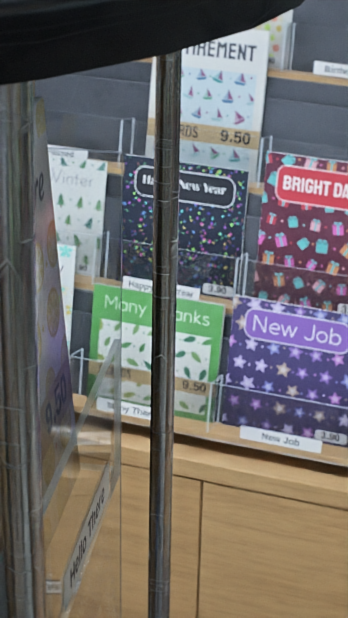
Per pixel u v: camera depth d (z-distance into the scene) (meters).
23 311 0.363
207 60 1.881
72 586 0.531
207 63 1.882
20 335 0.365
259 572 1.855
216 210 1.859
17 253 0.356
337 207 1.800
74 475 0.610
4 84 0.325
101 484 0.579
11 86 0.337
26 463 0.381
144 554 1.913
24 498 0.386
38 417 0.381
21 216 0.352
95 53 0.339
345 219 1.800
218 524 1.848
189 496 1.847
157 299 0.652
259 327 1.804
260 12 0.389
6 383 0.371
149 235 1.900
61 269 1.885
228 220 1.856
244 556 1.853
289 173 1.813
